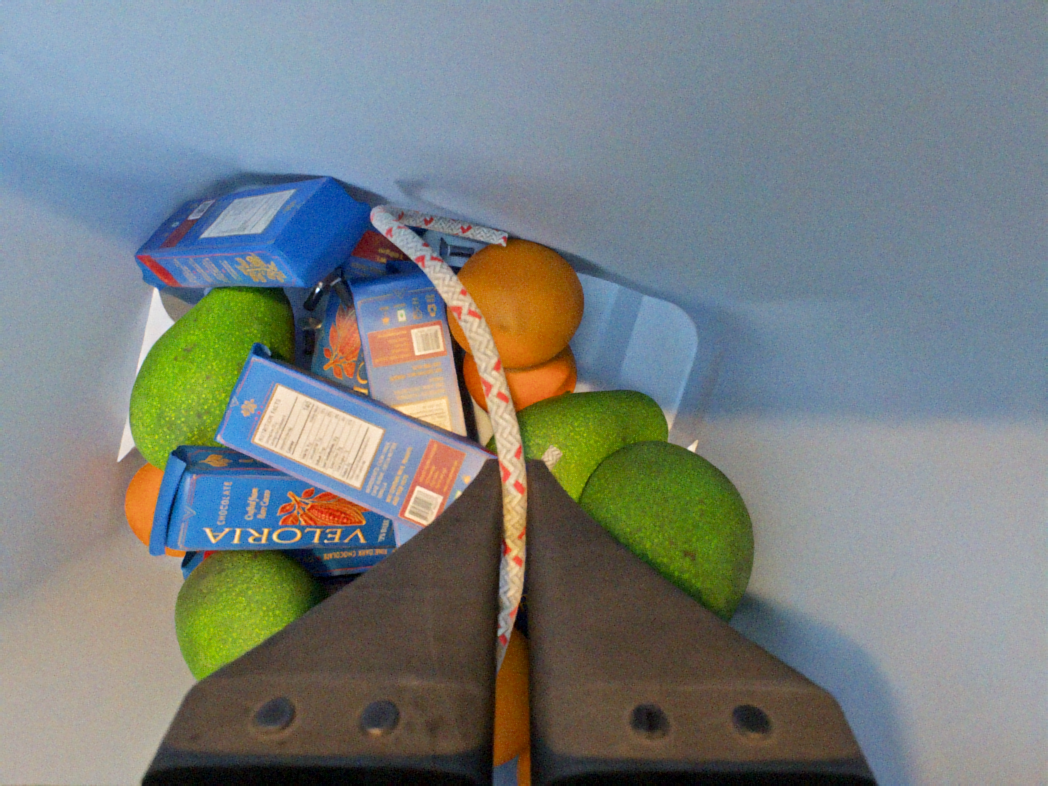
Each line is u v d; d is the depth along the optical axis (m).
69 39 0.132
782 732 0.082
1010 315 0.125
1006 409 0.137
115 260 0.271
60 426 0.267
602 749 0.079
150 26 0.106
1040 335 0.123
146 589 0.328
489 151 0.125
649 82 0.071
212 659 0.244
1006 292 0.117
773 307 0.228
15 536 0.260
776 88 0.064
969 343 0.144
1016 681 0.119
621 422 0.266
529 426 0.257
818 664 0.176
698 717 0.083
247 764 0.076
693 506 0.202
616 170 0.112
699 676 0.089
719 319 0.299
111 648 0.285
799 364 0.231
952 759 0.128
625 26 0.060
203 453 0.250
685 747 0.080
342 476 0.233
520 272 0.238
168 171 0.282
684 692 0.087
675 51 0.062
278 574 0.260
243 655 0.092
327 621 0.097
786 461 0.223
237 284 0.253
